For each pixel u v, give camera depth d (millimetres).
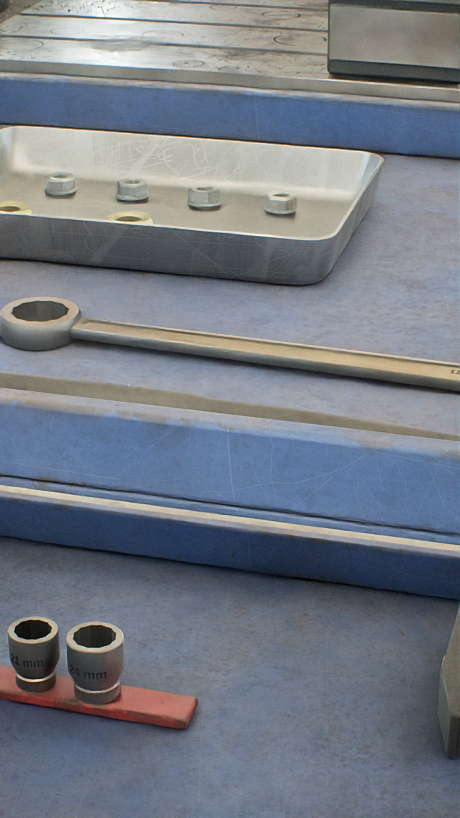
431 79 3688
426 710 1102
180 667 1149
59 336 811
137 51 3949
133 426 668
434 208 1002
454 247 941
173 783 1034
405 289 883
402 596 1230
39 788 1029
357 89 3700
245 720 1094
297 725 1088
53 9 4386
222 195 1017
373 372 773
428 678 1135
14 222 904
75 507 1279
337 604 1220
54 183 1012
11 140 1052
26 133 1053
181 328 836
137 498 683
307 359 781
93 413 671
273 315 851
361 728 1085
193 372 788
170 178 1034
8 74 1152
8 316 817
